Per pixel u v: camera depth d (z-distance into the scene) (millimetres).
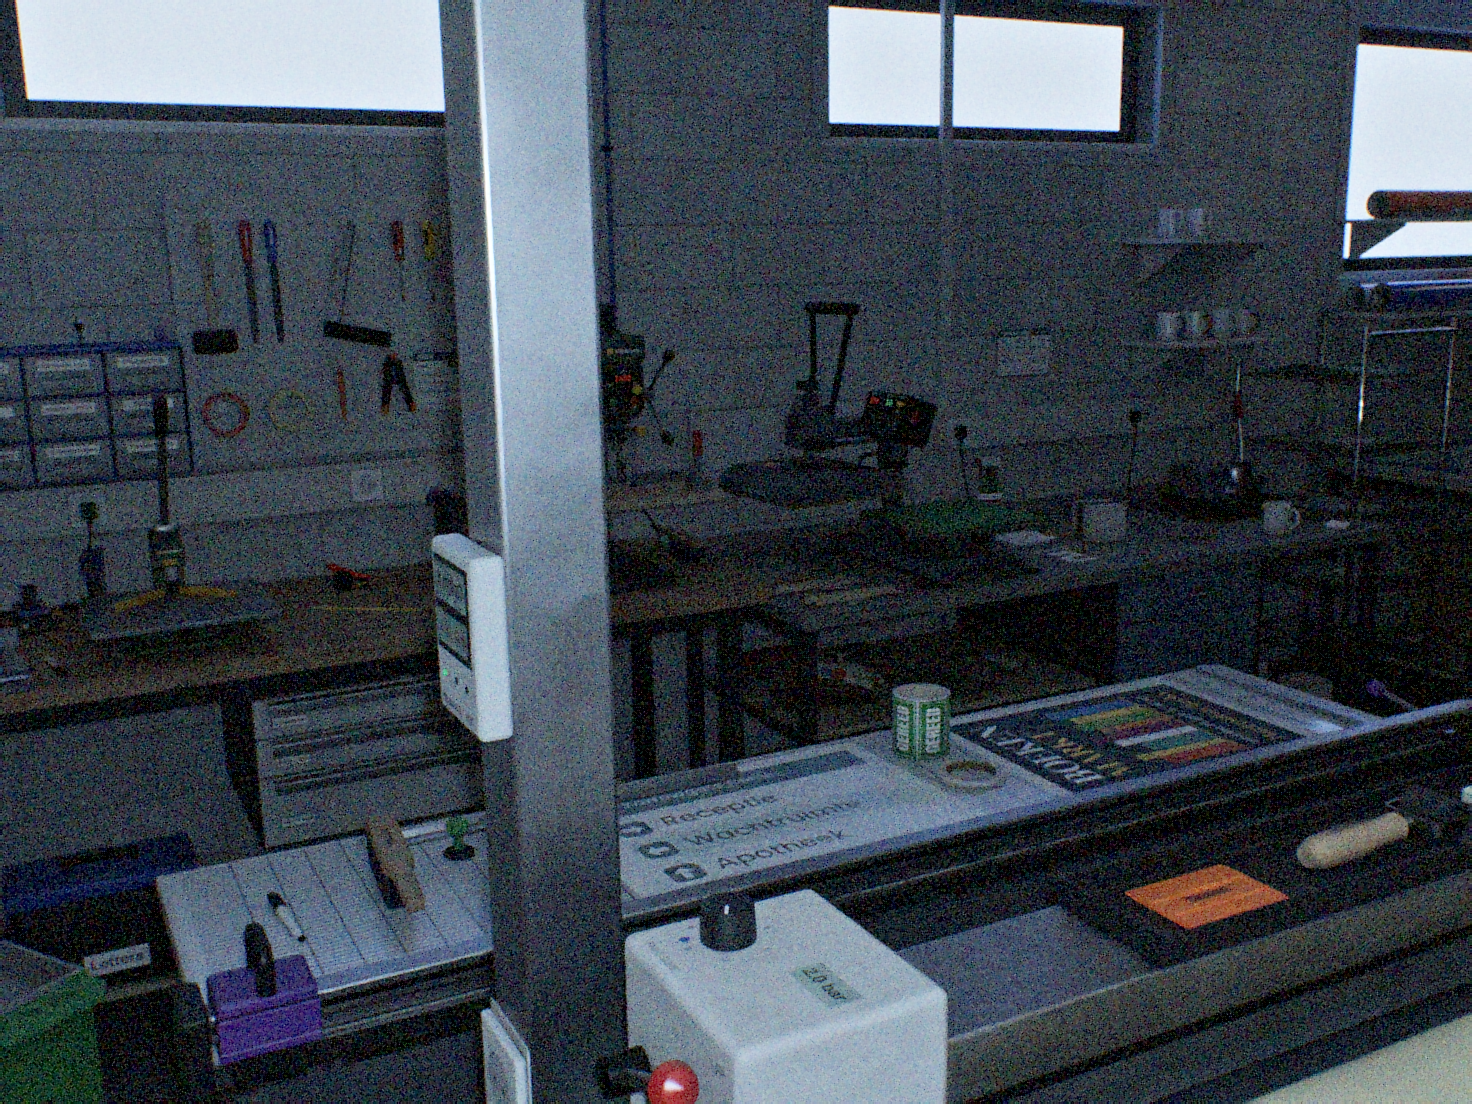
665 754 4368
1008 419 4687
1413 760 2334
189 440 3396
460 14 913
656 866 1955
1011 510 4061
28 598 3256
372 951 1730
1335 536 4454
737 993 867
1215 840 1158
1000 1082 934
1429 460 5334
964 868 1932
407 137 3683
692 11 3984
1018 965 1001
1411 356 5629
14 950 2018
